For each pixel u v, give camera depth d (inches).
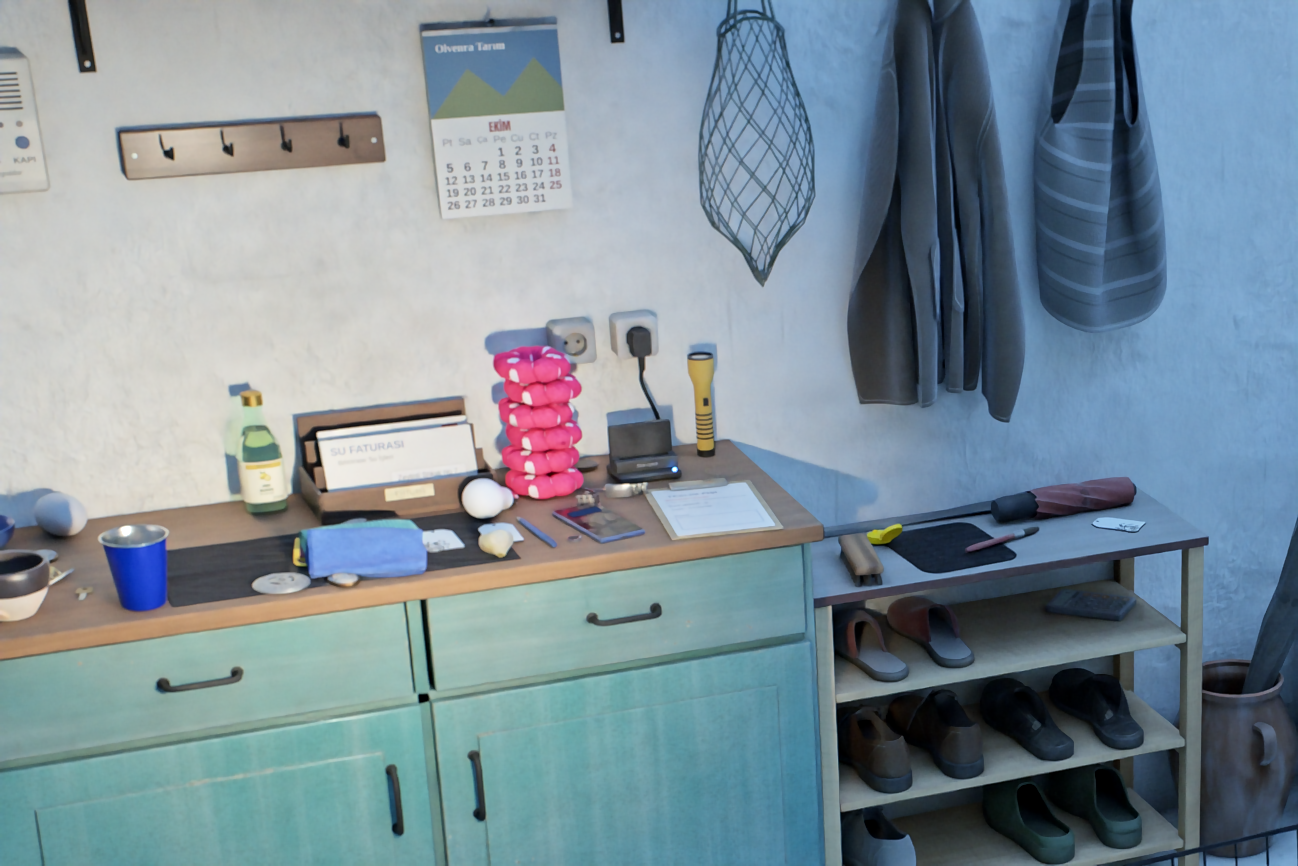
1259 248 198.90
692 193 179.45
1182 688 195.40
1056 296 189.90
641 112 176.19
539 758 169.15
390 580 161.70
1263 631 202.12
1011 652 189.84
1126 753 194.57
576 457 175.42
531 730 168.27
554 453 174.07
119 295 166.86
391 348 174.74
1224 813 202.99
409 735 165.23
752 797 176.42
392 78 169.07
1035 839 195.66
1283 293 201.08
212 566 163.22
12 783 156.41
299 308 171.52
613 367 181.30
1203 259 197.25
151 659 157.21
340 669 162.03
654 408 181.34
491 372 177.98
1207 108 193.18
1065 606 196.20
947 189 183.46
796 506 174.13
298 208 169.40
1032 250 191.20
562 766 169.99
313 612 159.66
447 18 169.21
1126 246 191.64
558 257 177.20
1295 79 195.38
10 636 153.42
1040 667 189.03
